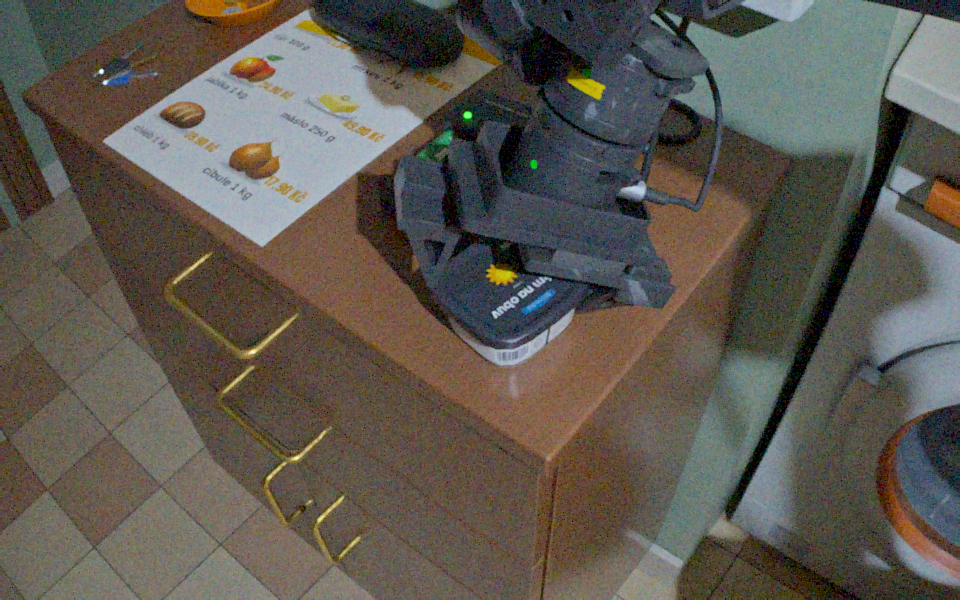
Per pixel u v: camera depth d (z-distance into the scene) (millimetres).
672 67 338
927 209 639
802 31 519
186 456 1359
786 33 529
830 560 1108
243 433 920
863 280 774
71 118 649
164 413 1419
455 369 462
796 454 1014
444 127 569
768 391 820
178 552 1237
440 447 530
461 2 390
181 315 773
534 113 392
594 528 667
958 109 501
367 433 610
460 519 601
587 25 313
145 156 602
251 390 765
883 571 1033
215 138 611
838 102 535
